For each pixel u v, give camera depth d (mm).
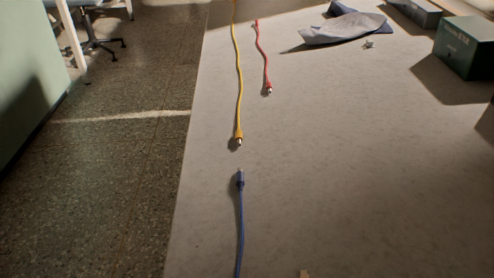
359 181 359
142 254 1235
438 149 395
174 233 314
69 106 2085
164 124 1894
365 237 303
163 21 3302
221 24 765
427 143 405
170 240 308
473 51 495
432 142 406
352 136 421
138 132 1842
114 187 1513
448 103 473
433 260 283
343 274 276
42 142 1800
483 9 784
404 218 318
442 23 566
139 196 1464
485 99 478
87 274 1179
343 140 415
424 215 320
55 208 1426
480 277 270
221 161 392
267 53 629
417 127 431
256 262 287
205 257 293
